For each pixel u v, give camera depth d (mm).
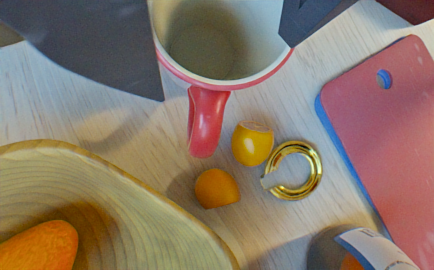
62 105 195
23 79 191
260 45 192
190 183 208
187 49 238
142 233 156
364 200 242
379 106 273
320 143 251
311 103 262
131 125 211
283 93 257
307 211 225
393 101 280
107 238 157
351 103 266
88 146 191
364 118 264
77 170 134
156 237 154
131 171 196
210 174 197
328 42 291
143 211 149
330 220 226
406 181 252
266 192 219
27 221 149
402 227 232
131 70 61
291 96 258
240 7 208
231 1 208
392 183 248
